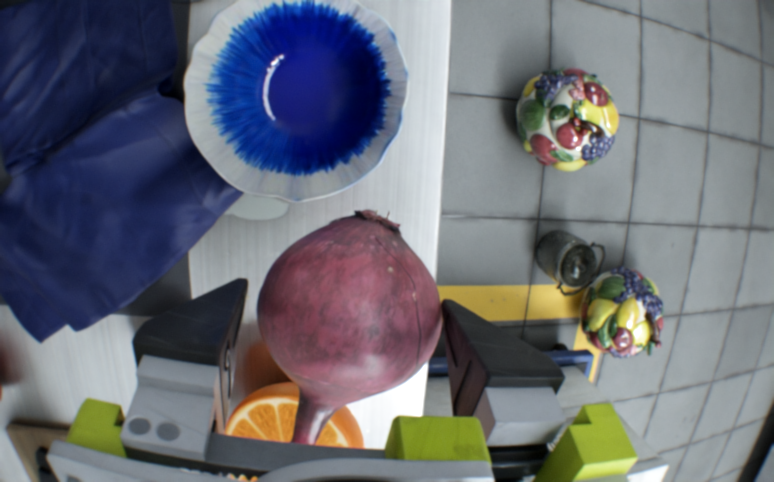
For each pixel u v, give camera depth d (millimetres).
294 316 167
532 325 1336
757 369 1558
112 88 289
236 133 282
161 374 120
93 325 332
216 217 321
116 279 316
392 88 266
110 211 309
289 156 298
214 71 257
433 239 348
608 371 1416
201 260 332
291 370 176
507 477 137
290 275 173
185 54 295
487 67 1159
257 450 115
